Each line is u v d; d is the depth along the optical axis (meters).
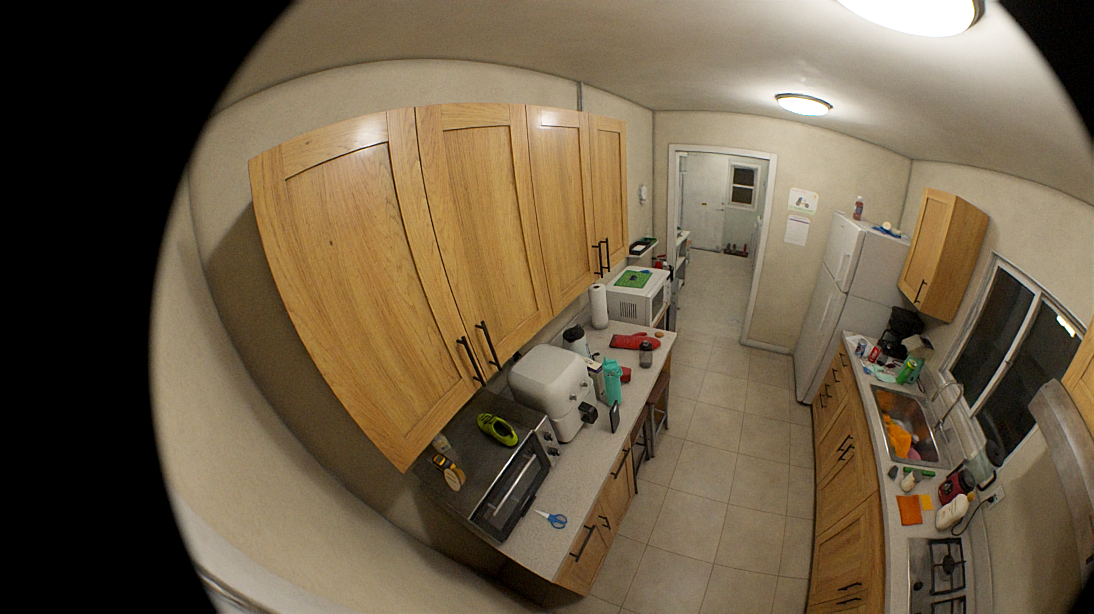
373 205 0.330
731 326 3.545
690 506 1.789
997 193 0.506
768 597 1.231
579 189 0.991
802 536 1.520
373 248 0.364
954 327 1.064
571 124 0.795
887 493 0.856
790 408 2.453
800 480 1.870
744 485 1.890
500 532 0.753
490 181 0.599
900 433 1.264
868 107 0.777
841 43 0.351
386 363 0.451
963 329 0.994
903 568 0.581
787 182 2.051
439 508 0.922
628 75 1.028
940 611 0.354
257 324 0.218
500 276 0.748
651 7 0.386
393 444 0.474
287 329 0.316
